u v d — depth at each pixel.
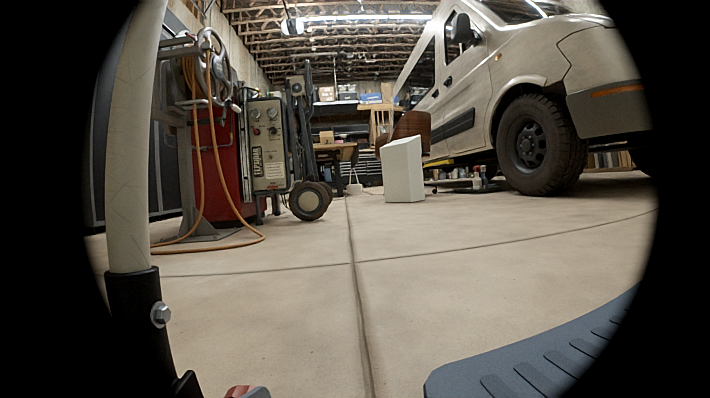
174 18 2.451
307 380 0.266
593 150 1.775
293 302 0.473
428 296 0.455
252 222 1.704
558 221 0.919
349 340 0.342
